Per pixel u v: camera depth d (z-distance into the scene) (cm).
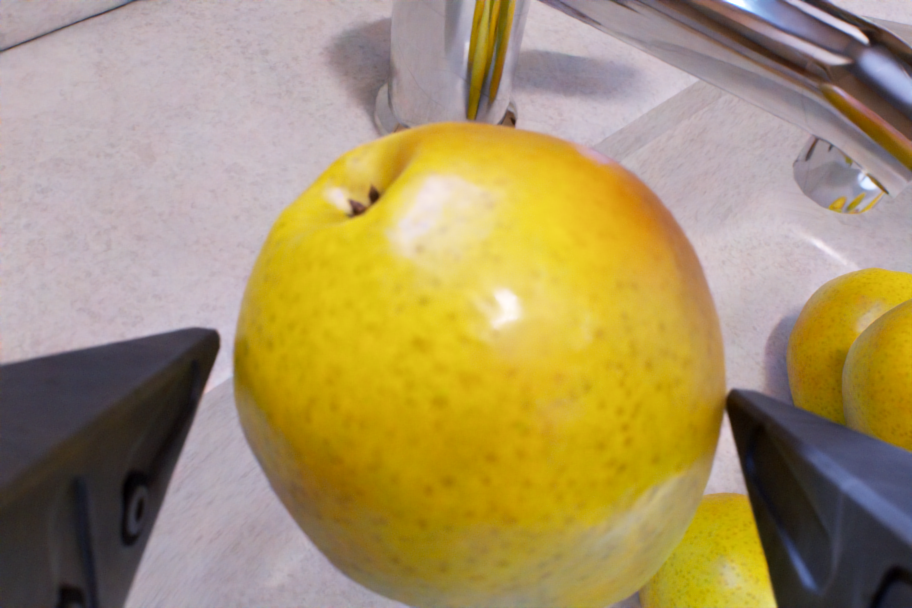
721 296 41.2
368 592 31.4
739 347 39.6
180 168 26.7
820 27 16.6
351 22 31.7
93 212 25.3
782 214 43.4
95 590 7.6
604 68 31.7
